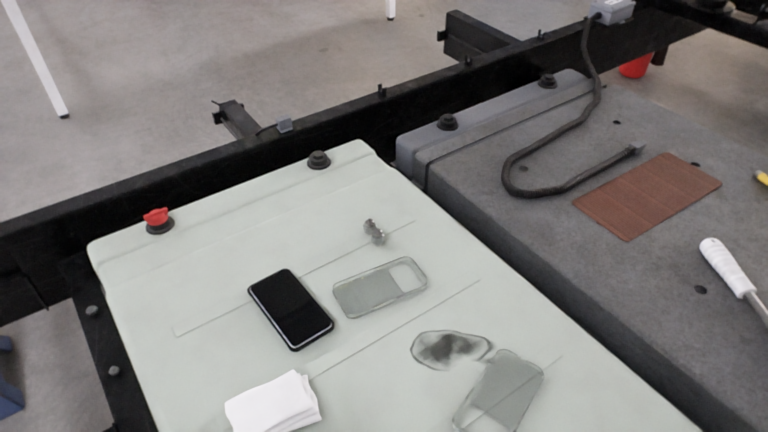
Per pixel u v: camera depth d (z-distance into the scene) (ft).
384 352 2.606
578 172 3.631
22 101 7.977
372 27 9.890
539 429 2.322
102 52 9.167
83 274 3.298
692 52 9.097
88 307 3.045
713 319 2.728
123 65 8.813
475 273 2.986
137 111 7.760
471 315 2.772
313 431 2.312
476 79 4.727
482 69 4.699
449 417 2.357
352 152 3.837
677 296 2.838
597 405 2.405
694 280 2.921
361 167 3.727
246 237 3.193
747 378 2.480
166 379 2.495
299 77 8.494
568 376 2.512
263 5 10.684
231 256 3.077
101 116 7.663
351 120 4.136
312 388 2.463
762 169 3.661
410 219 3.308
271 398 2.333
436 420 2.351
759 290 2.870
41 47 9.317
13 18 6.614
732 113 7.669
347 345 2.631
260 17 10.245
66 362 4.701
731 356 2.567
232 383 2.481
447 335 2.677
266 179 3.604
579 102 4.313
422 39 9.506
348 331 2.697
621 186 3.508
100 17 10.269
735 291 2.821
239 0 10.882
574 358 2.584
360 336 2.670
